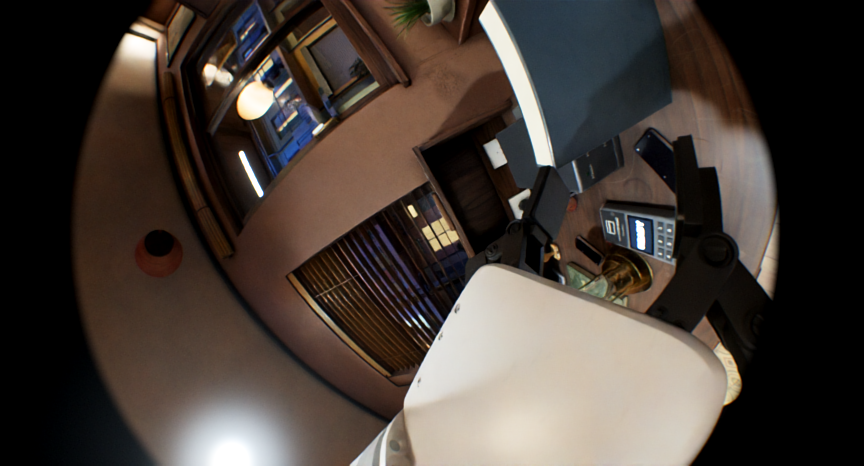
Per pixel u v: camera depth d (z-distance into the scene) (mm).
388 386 1010
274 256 712
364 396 1110
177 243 406
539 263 83
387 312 835
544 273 650
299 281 760
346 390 1100
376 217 671
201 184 610
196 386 335
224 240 666
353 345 879
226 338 635
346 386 1071
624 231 198
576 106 82
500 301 61
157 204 447
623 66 61
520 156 287
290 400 755
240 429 384
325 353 928
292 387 831
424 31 409
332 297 803
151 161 403
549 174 79
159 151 457
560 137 93
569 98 79
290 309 819
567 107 82
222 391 442
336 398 1058
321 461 585
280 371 832
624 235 200
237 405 463
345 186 595
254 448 365
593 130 89
